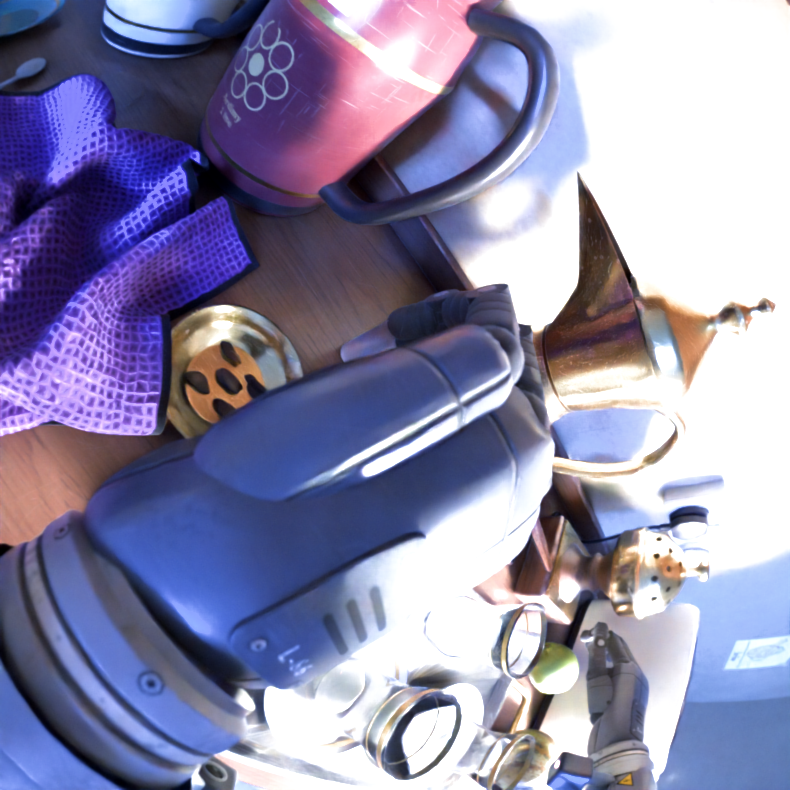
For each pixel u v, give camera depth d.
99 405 0.136
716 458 0.327
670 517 0.370
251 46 0.139
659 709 0.251
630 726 0.184
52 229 0.121
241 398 0.210
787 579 0.332
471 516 0.070
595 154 0.233
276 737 0.149
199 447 0.058
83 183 0.151
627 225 0.256
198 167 0.179
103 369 0.139
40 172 0.133
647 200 0.233
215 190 0.226
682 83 0.154
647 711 0.258
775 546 0.325
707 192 0.197
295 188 0.225
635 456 0.394
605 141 0.222
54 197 0.126
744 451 0.299
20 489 0.117
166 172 0.187
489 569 0.089
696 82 0.146
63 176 0.121
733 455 0.311
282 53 0.134
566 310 0.213
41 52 0.113
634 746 0.162
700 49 0.125
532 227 0.304
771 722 0.472
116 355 0.148
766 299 0.133
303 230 0.275
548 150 0.252
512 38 0.121
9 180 0.093
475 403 0.068
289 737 0.155
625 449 0.396
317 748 0.162
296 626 0.053
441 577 0.075
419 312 0.123
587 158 0.239
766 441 0.275
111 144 0.129
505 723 0.307
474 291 0.111
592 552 0.507
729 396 0.282
